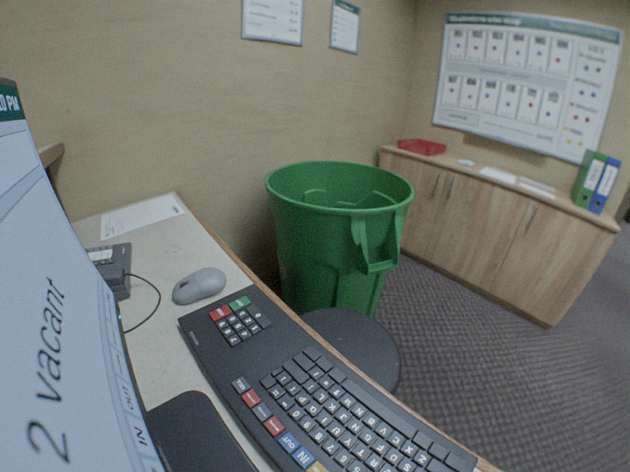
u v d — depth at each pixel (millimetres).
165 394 255
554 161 1174
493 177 1202
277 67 979
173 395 257
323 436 219
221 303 397
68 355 100
